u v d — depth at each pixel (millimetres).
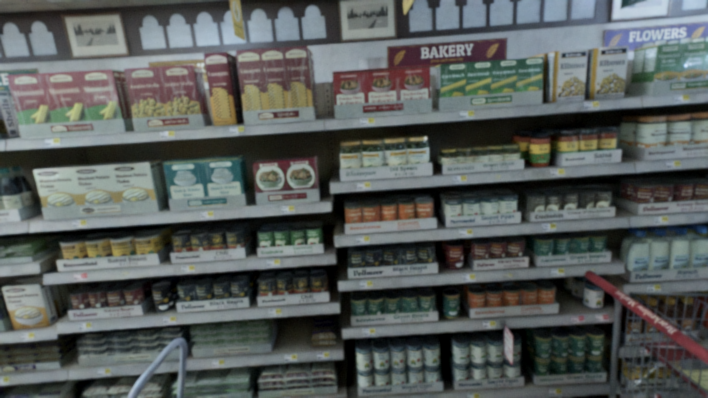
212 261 1694
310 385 1862
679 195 1680
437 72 1588
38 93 1542
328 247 1763
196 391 1826
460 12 7601
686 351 1450
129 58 7736
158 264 1704
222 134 1554
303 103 1561
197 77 1557
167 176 1621
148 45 7683
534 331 1837
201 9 7530
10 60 7704
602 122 1978
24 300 1739
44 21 7551
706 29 7749
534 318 1768
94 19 7520
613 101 1552
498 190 1787
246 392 1843
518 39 7747
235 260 1688
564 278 1988
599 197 1677
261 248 1697
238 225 1794
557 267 1711
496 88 1558
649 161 1608
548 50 7803
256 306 1760
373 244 1804
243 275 1832
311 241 1698
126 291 1741
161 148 1978
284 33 7661
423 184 1612
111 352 1819
